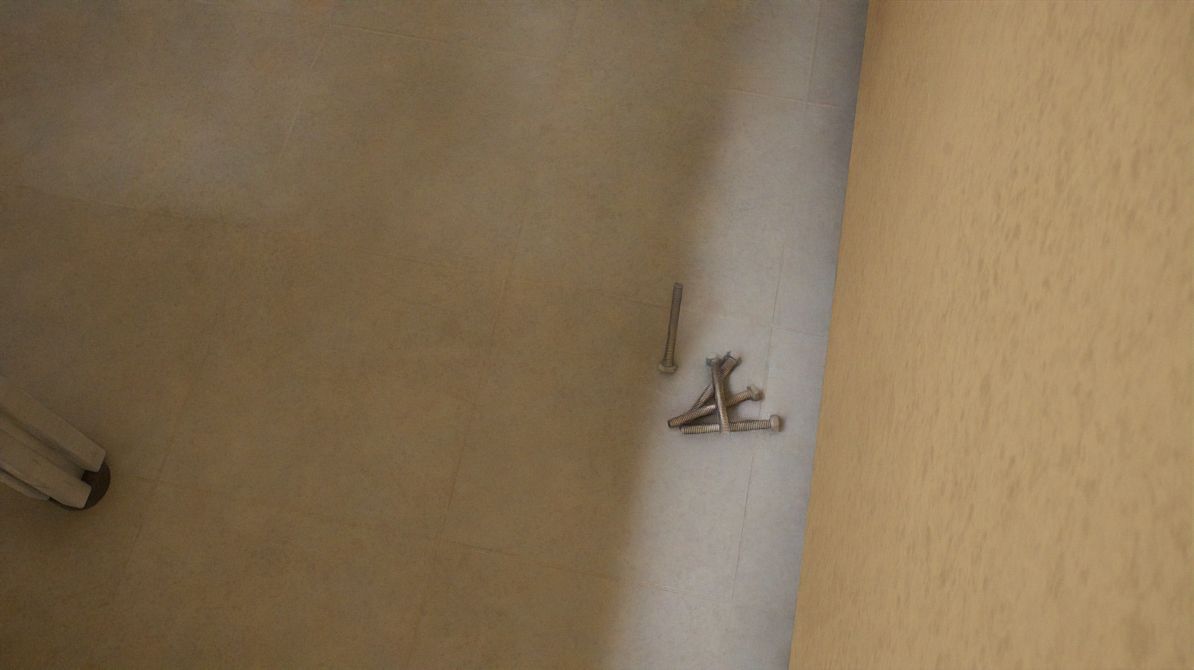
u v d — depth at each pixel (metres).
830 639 0.567
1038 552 0.291
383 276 0.811
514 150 0.857
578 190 0.841
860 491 0.558
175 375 0.778
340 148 0.859
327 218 0.832
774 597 0.710
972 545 0.351
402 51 0.898
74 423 0.764
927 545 0.406
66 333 0.793
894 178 0.629
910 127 0.606
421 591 0.713
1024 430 0.320
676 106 0.873
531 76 0.887
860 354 0.635
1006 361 0.350
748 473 0.745
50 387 0.775
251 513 0.736
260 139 0.863
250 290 0.807
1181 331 0.231
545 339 0.788
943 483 0.400
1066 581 0.268
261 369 0.780
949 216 0.470
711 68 0.889
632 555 0.722
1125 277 0.266
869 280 0.652
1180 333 0.231
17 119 0.872
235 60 0.896
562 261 0.815
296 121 0.870
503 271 0.812
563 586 0.714
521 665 0.693
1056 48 0.358
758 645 0.697
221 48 0.901
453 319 0.796
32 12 0.918
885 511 0.490
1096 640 0.245
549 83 0.884
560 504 0.737
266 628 0.704
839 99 0.875
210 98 0.880
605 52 0.897
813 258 0.815
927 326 0.473
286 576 0.718
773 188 0.841
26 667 0.694
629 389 0.772
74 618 0.707
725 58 0.893
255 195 0.841
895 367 0.526
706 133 0.862
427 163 0.852
